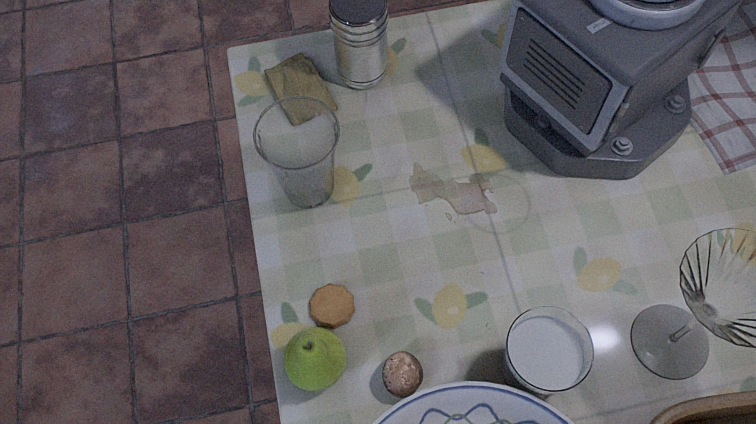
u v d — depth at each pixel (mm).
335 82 939
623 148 820
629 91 703
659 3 676
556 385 680
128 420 1506
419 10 1979
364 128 907
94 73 1908
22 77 1912
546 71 768
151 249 1678
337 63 911
